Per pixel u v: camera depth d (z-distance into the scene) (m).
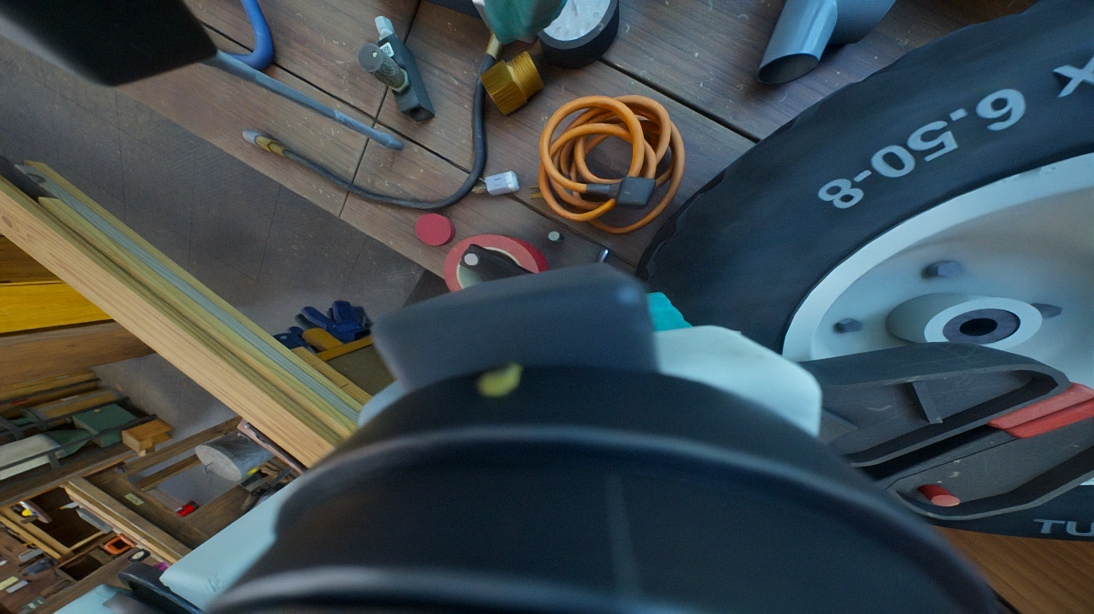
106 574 2.328
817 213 0.128
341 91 0.308
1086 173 0.108
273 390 0.471
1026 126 0.103
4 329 1.558
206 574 0.125
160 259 0.496
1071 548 0.489
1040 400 0.105
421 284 1.422
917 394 0.116
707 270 0.152
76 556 4.072
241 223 1.595
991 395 0.113
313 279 1.613
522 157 0.284
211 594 0.117
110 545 1.701
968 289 0.173
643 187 0.224
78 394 2.953
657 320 0.101
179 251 1.844
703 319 0.160
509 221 0.313
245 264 1.720
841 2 0.171
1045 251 0.157
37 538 3.983
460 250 0.292
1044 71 0.097
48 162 1.852
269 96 0.333
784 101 0.218
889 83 0.118
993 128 0.104
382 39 0.255
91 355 1.971
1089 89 0.096
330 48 0.293
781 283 0.144
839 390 0.127
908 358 0.121
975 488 0.128
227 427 2.180
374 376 0.617
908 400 0.121
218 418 2.663
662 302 0.115
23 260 1.584
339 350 0.612
